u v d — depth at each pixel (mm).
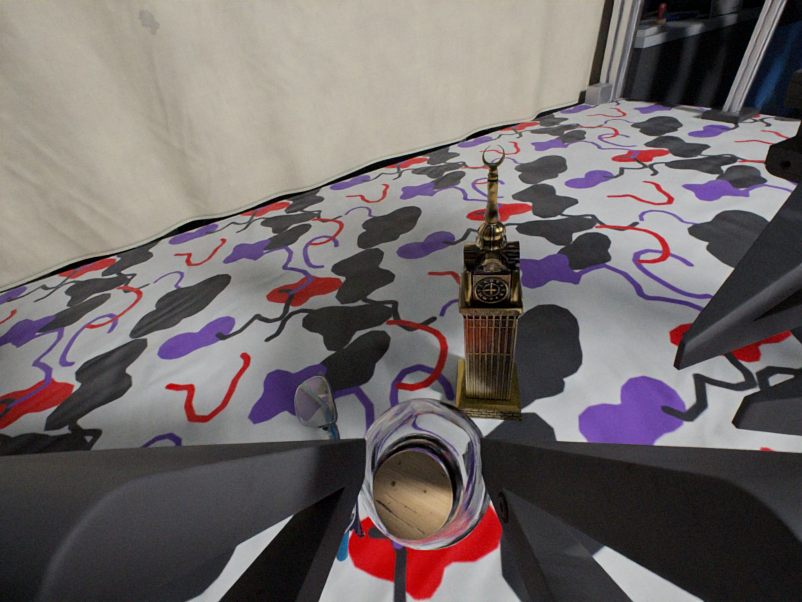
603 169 526
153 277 473
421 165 650
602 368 264
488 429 240
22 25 393
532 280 353
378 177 635
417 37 603
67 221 514
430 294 360
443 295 356
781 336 262
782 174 127
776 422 66
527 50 684
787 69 1519
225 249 505
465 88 680
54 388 334
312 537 65
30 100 428
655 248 364
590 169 532
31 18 396
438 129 702
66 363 360
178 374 324
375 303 362
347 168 667
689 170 484
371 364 300
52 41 414
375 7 557
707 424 221
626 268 346
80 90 447
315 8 511
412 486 65
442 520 63
